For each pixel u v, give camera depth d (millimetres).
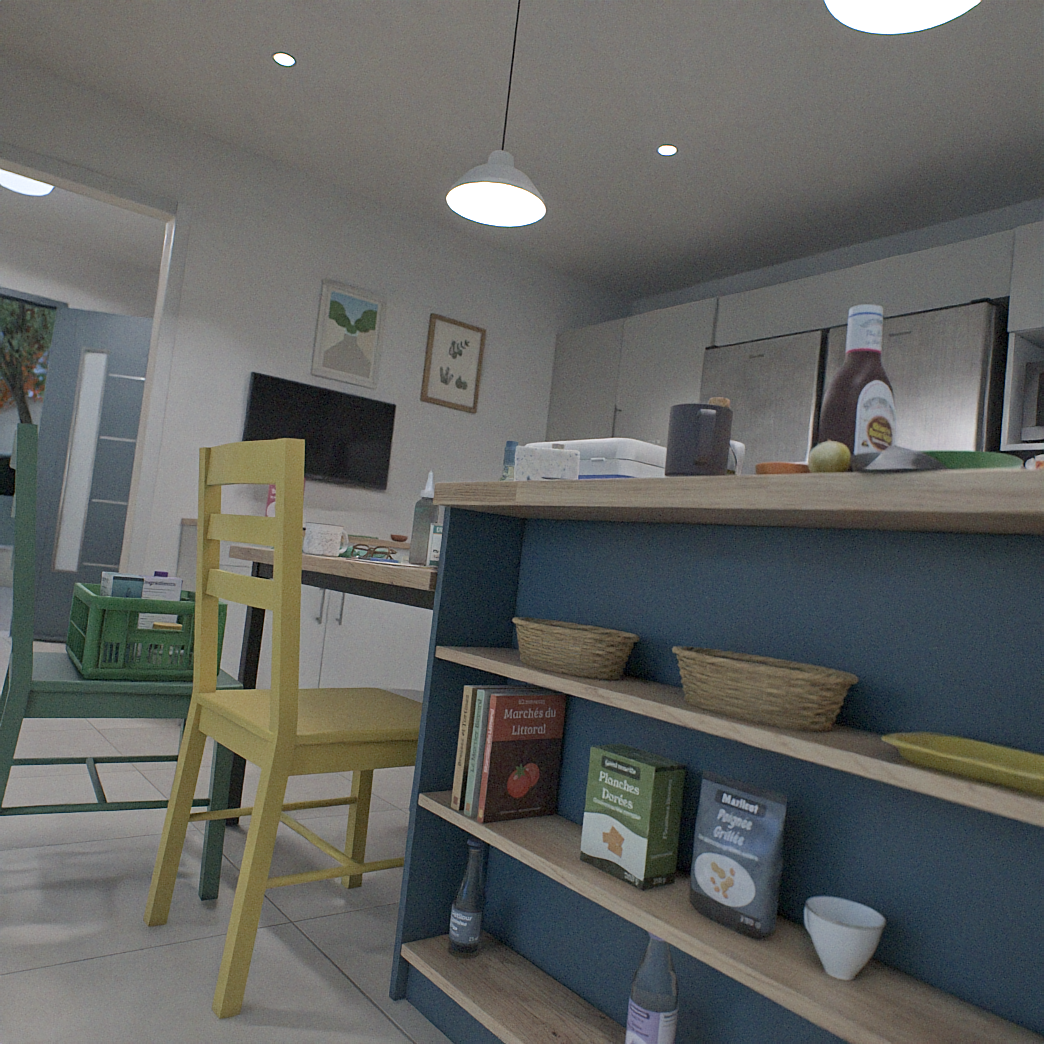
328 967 1553
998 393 2951
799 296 3609
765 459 3511
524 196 2283
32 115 3242
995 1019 873
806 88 2859
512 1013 1274
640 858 1136
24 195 4576
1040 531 877
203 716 1673
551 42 2758
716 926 1035
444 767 1512
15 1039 1242
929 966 942
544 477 1289
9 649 4760
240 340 3749
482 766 1381
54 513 5235
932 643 983
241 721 1508
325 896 1867
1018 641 912
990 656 932
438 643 1499
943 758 817
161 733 3190
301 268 3915
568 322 4916
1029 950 868
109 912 1679
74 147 3332
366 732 1502
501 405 4633
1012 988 876
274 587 1419
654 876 1141
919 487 817
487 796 1346
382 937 1698
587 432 4538
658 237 4228
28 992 1367
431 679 1491
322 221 3973
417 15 2694
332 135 3540
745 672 1005
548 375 4833
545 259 4693
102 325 5318
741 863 1023
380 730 1520
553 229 4269
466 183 2115
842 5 1451
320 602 3638
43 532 5221
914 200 3561
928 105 2881
